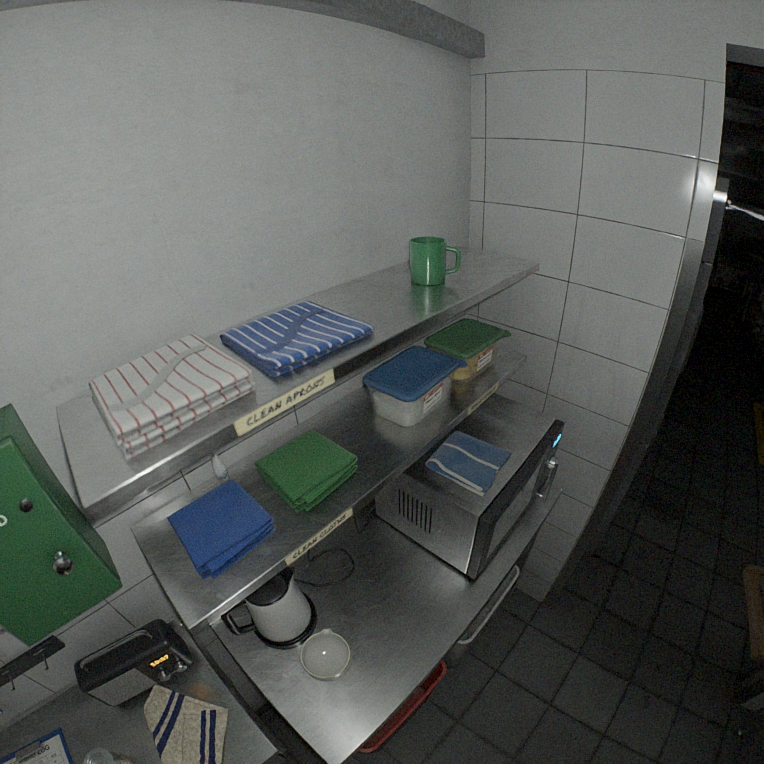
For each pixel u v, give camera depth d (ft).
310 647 2.702
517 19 2.396
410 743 3.983
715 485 7.176
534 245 3.455
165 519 2.203
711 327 14.711
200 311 2.094
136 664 1.986
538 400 4.214
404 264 3.208
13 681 1.575
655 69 1.940
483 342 3.307
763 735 2.304
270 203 2.161
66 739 1.659
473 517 2.872
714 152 1.966
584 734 3.716
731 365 11.724
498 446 3.482
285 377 1.708
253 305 2.353
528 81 2.679
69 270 1.465
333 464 2.468
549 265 3.442
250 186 2.019
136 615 2.352
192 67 1.466
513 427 3.698
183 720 1.996
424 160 2.992
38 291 1.381
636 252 2.799
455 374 3.391
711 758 2.777
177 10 1.245
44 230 1.305
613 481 3.888
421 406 2.871
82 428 1.434
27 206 1.202
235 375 1.530
